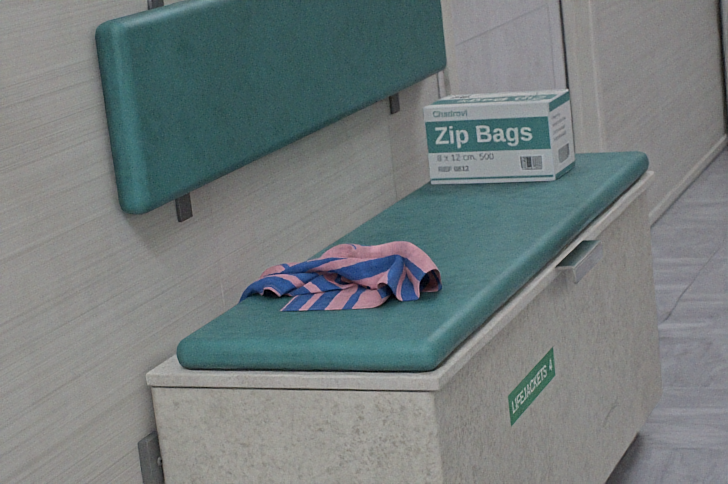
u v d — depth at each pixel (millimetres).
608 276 2562
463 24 3235
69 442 1874
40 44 1837
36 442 1816
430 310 1982
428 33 2786
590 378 2460
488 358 2049
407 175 2813
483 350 2033
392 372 1892
